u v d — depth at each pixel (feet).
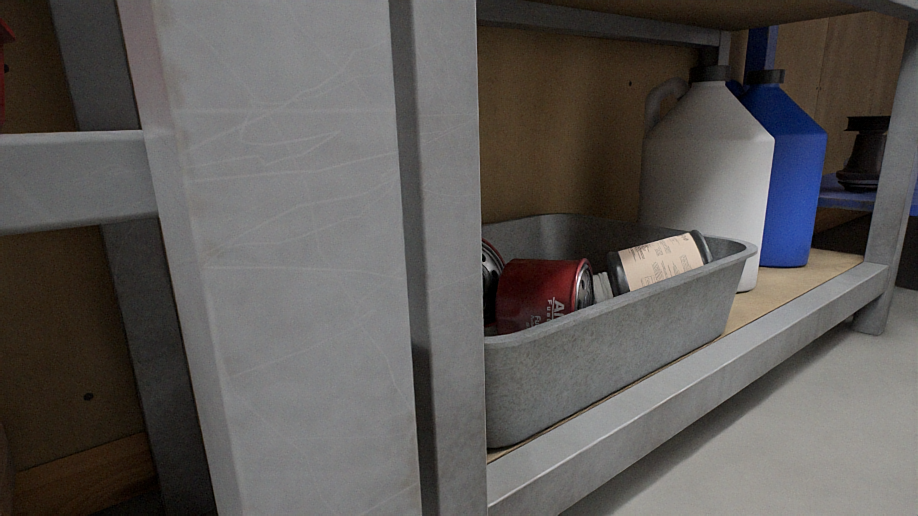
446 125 0.825
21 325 1.463
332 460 0.358
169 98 0.261
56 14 1.197
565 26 2.322
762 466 1.786
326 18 0.295
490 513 1.101
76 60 1.235
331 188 0.318
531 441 1.312
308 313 0.325
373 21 0.313
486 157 2.368
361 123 0.321
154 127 0.312
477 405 0.997
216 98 0.269
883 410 2.093
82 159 0.347
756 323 1.991
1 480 1.181
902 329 2.844
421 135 0.801
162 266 1.434
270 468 0.330
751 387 2.297
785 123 2.518
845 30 4.544
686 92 2.417
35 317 1.479
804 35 4.079
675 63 3.110
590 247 2.436
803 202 2.562
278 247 0.305
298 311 0.321
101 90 1.275
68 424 1.580
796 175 2.529
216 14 0.262
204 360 0.334
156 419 1.504
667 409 1.495
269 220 0.299
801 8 2.493
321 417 0.345
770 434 1.960
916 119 2.474
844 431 1.965
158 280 1.435
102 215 0.360
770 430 1.985
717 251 1.964
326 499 0.361
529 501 1.177
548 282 1.616
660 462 1.822
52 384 1.535
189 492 1.604
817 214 4.991
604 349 1.394
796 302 2.194
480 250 0.922
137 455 1.710
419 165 0.813
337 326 0.339
